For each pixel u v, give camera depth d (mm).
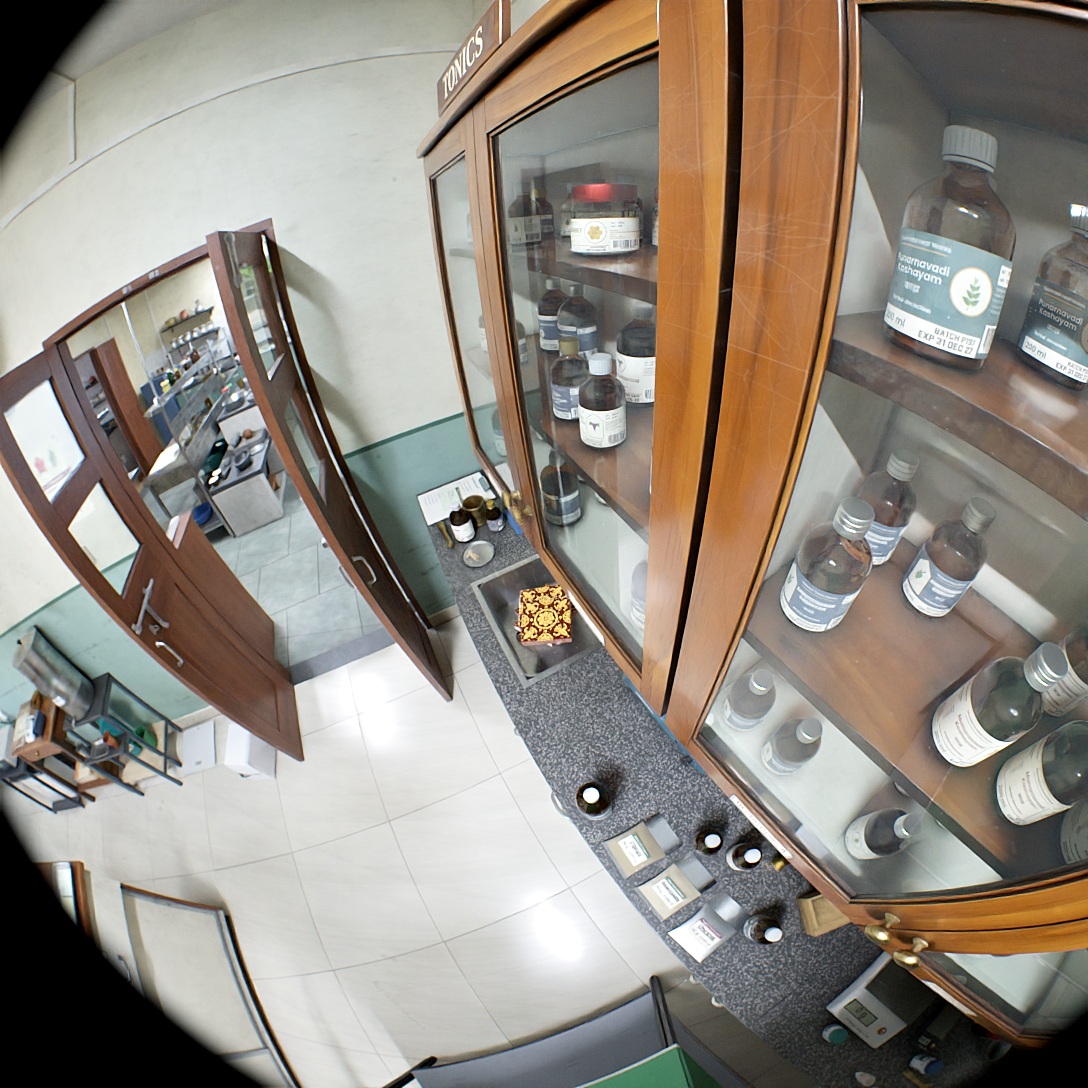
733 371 203
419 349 1364
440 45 757
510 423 617
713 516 264
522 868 1138
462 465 1729
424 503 1581
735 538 252
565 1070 344
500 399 621
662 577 359
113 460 743
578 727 904
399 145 922
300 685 1673
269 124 621
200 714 1282
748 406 204
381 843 1120
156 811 738
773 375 182
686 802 746
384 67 721
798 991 339
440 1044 404
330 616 2076
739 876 591
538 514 685
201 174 562
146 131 333
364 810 1225
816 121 107
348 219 968
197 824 826
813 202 127
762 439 204
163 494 3001
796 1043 226
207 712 1313
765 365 184
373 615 2120
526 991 690
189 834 756
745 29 101
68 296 377
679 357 235
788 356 171
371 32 611
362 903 866
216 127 507
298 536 2616
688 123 153
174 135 418
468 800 1360
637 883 594
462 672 1885
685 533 300
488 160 361
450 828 1242
